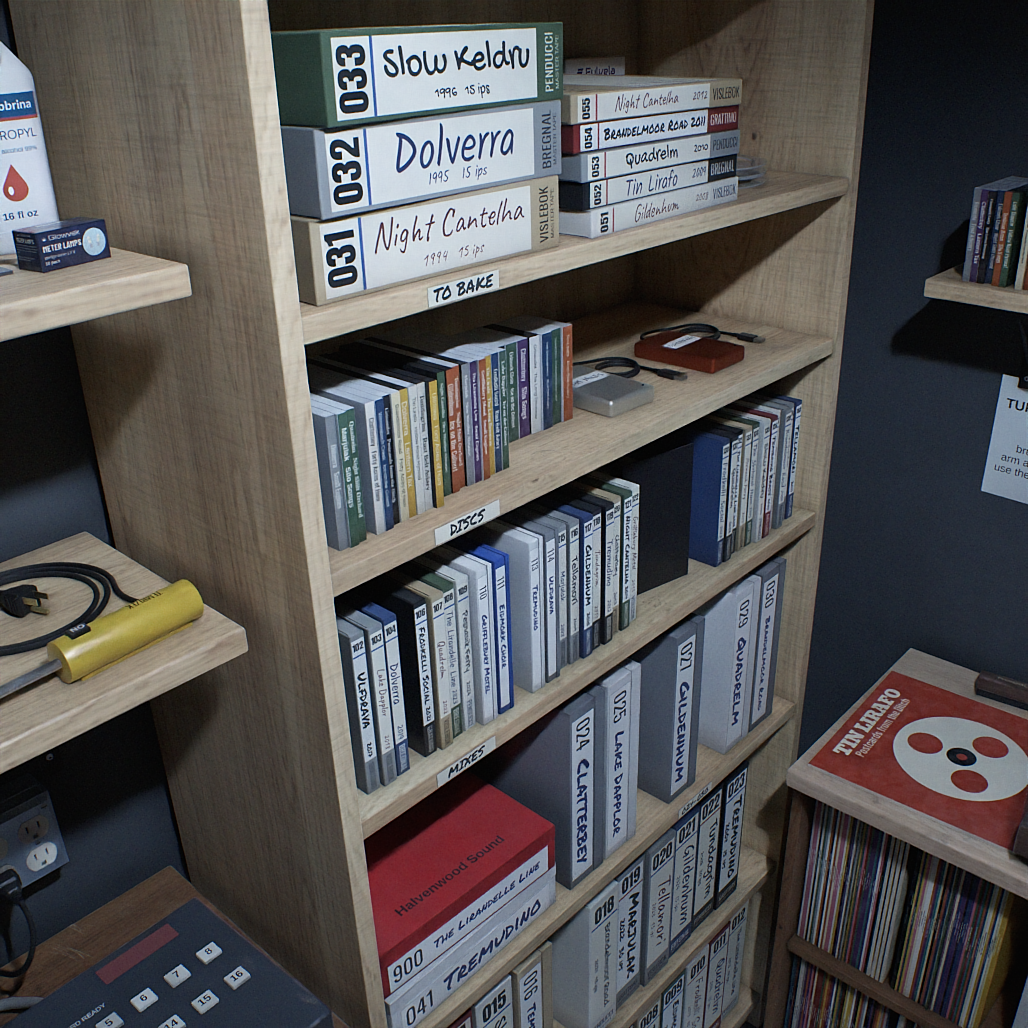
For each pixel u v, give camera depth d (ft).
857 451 6.014
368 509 3.083
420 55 2.647
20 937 3.875
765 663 5.351
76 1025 3.347
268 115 2.336
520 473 3.483
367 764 3.337
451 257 2.950
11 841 3.540
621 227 3.464
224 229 2.534
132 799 4.098
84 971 3.550
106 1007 3.412
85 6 2.635
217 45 2.310
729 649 5.032
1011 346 5.215
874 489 6.021
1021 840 4.437
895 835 4.849
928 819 4.819
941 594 5.948
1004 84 4.819
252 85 2.285
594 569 3.964
